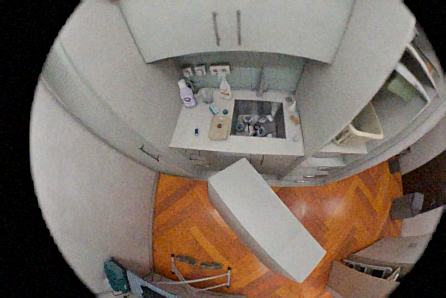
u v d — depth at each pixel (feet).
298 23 1.265
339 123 1.730
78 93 0.858
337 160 3.496
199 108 3.764
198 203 5.358
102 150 2.596
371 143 2.311
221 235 4.762
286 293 3.181
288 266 2.168
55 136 0.781
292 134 3.346
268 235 2.625
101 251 1.426
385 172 5.345
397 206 3.607
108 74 1.137
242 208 2.916
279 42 1.616
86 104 1.109
